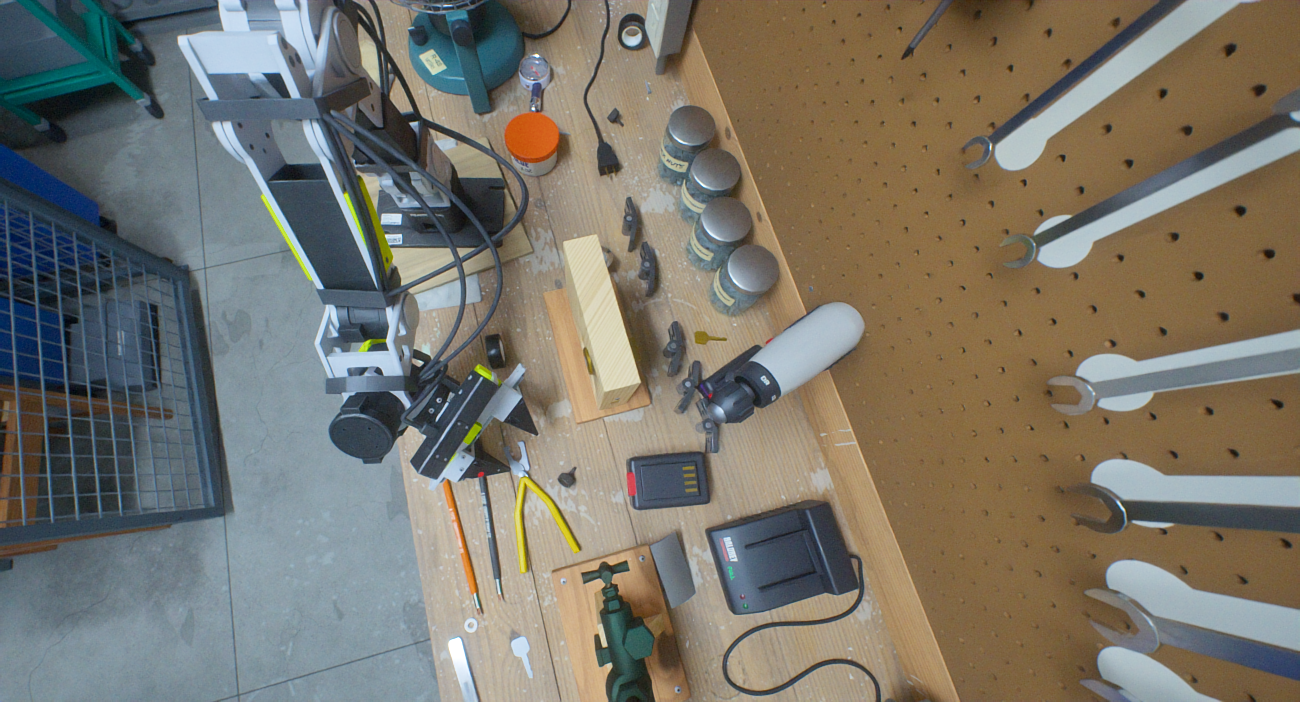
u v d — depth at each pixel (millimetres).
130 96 1830
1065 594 356
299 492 1490
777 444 665
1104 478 309
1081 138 276
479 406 475
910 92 379
